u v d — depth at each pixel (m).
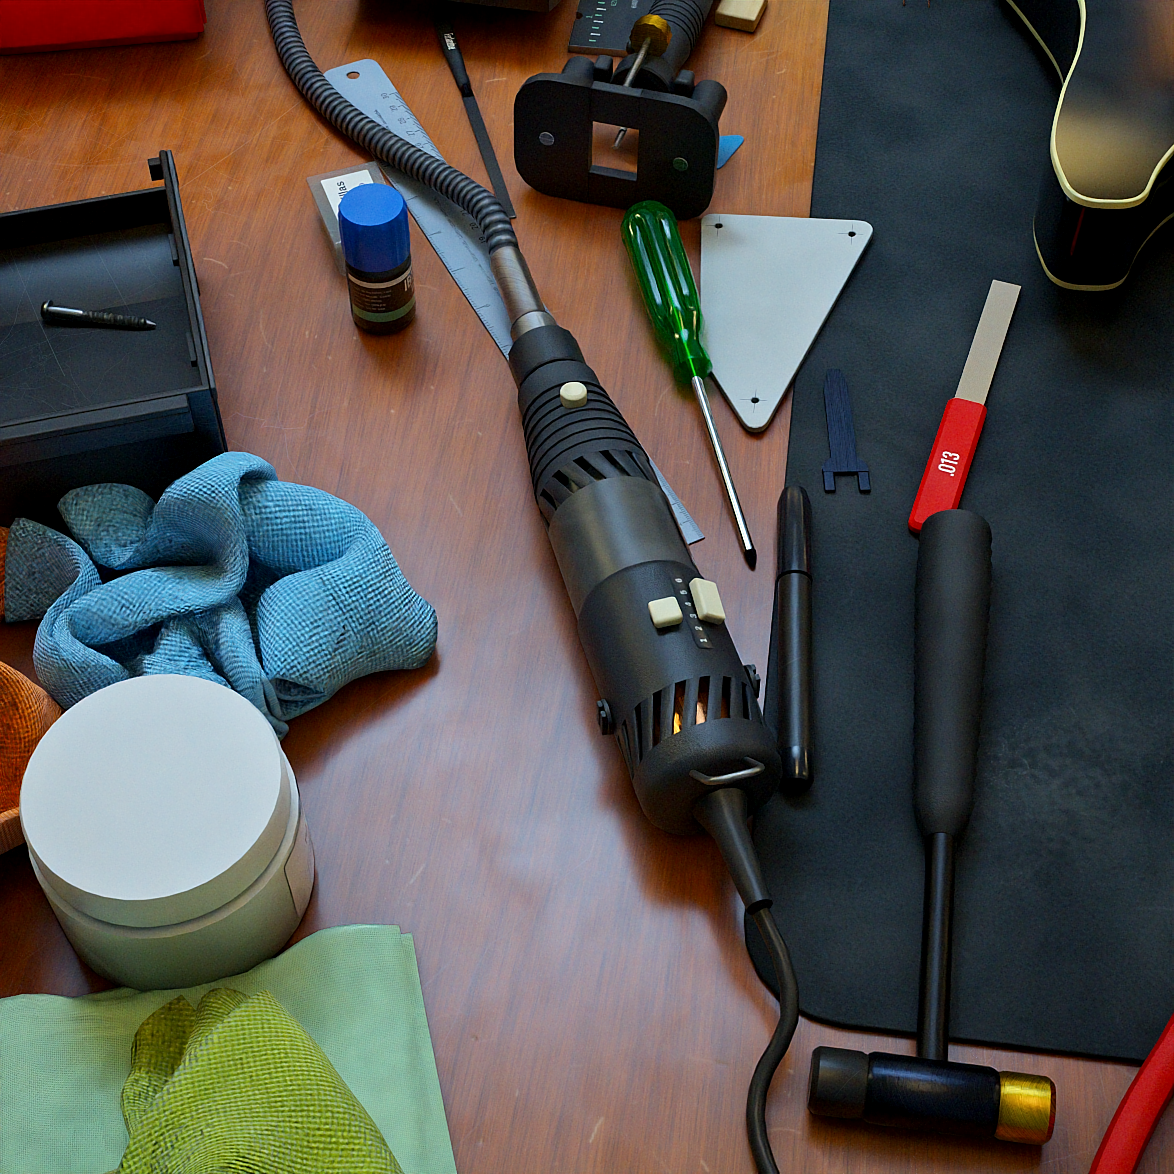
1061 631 0.724
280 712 0.687
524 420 0.760
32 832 0.598
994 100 0.911
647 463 0.730
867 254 0.847
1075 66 0.823
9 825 0.631
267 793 0.606
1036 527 0.754
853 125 0.900
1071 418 0.788
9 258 0.825
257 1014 0.598
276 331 0.824
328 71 0.929
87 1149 0.598
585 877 0.665
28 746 0.663
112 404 0.690
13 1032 0.616
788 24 0.951
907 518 0.757
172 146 0.897
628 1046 0.627
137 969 0.620
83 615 0.684
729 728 0.640
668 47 0.887
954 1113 0.595
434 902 0.659
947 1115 0.595
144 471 0.717
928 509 0.752
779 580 0.729
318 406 0.798
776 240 0.850
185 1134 0.559
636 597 0.675
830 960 0.642
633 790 0.686
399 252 0.791
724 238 0.853
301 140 0.900
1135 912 0.653
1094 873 0.662
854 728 0.698
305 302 0.835
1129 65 0.824
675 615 0.663
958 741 0.669
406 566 0.747
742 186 0.879
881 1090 0.597
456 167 0.888
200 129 0.905
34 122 0.908
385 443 0.786
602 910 0.657
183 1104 0.568
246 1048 0.586
